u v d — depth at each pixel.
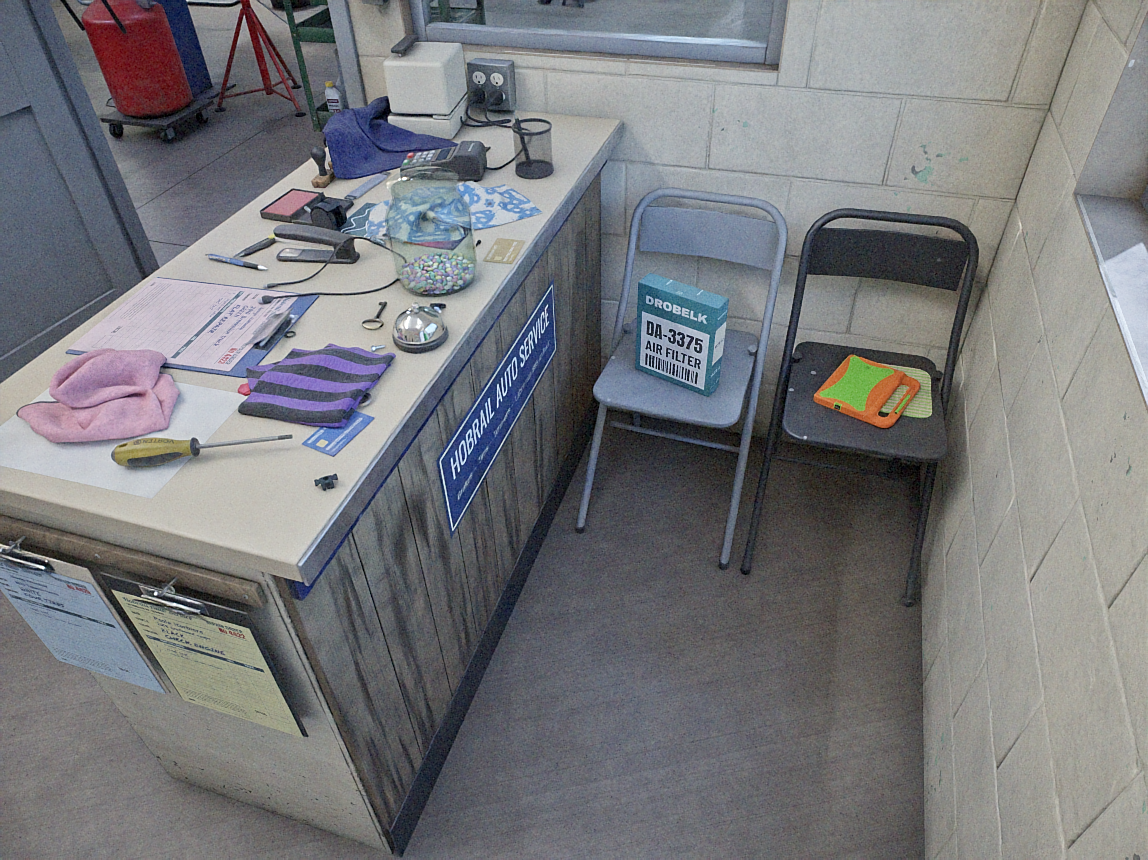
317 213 1.460
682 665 1.822
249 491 0.980
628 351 1.977
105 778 1.657
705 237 1.960
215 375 1.164
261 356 1.192
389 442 1.044
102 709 1.777
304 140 4.305
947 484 1.892
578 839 1.541
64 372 1.080
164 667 1.184
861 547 2.070
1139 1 1.222
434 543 1.398
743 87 1.778
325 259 1.402
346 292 1.330
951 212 1.812
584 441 2.354
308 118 4.558
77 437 1.034
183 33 4.690
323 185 1.638
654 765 1.647
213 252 1.448
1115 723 0.871
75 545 1.053
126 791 1.635
